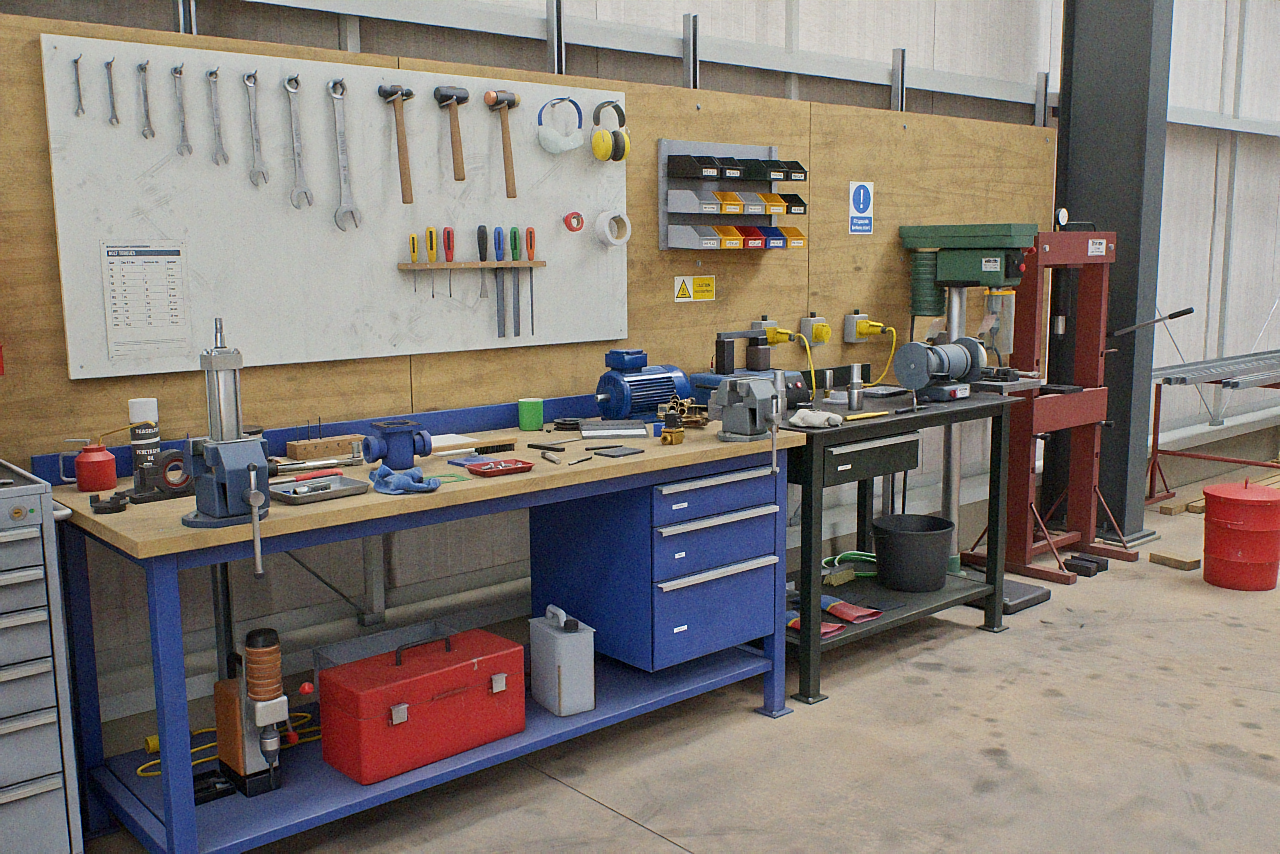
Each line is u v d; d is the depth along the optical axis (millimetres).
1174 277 7316
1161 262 7184
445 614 3864
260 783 2857
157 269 3039
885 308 5068
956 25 5594
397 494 2794
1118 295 5845
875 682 4057
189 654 3504
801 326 4719
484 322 3709
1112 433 5947
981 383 4770
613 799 3214
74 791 2622
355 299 3413
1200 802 3166
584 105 3867
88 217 2920
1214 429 7534
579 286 3937
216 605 3318
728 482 3520
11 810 2540
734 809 3151
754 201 4284
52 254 2907
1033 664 4216
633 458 3255
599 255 3978
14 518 2478
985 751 3496
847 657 4305
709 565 3506
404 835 3027
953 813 3117
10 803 2537
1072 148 5940
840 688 4005
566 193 3860
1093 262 5407
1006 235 4661
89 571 3298
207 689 3351
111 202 2950
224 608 3353
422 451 3160
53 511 2605
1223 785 3263
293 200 3224
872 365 5054
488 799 3221
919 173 5117
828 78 5053
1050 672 4136
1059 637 4502
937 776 3335
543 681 3375
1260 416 8077
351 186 3365
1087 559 5425
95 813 3038
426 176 3518
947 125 5209
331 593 3793
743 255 4472
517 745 3132
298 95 3234
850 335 4881
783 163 4456
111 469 2894
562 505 3650
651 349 4222
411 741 2972
